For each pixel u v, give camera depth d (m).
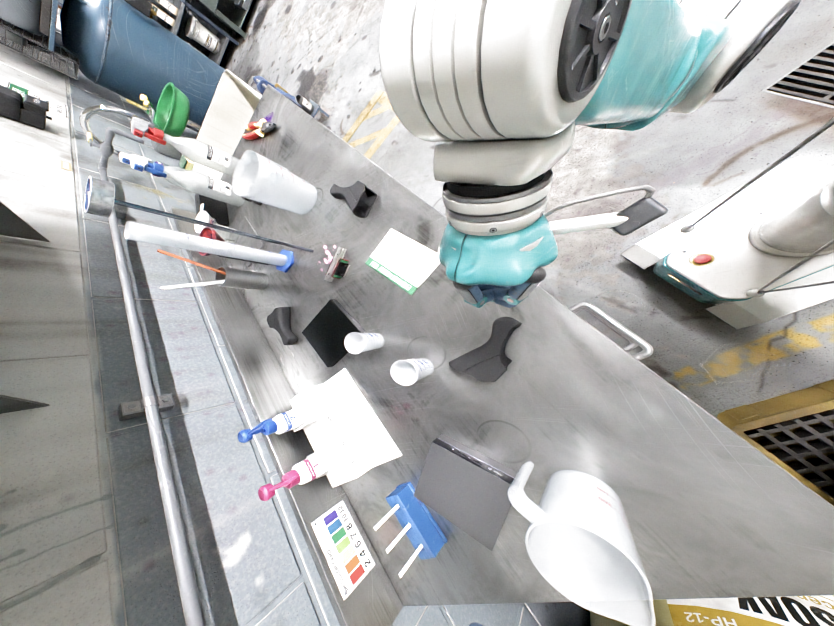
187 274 0.807
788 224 0.558
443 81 0.093
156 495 0.407
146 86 1.408
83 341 0.509
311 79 2.218
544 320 0.353
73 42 1.230
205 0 2.630
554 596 0.334
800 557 0.232
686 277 0.745
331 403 0.564
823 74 0.768
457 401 0.419
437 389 0.440
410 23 0.089
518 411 0.367
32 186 0.724
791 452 0.685
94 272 0.633
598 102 0.122
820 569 0.226
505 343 0.376
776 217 0.595
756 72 0.839
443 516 0.385
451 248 0.181
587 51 0.083
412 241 0.478
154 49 1.326
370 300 0.533
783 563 0.237
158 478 0.396
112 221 0.735
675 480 0.278
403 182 1.622
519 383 0.368
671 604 0.442
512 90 0.084
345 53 1.982
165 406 0.480
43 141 0.894
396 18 0.091
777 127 0.811
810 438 0.670
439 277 0.446
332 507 0.514
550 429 0.344
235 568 0.396
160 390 0.520
